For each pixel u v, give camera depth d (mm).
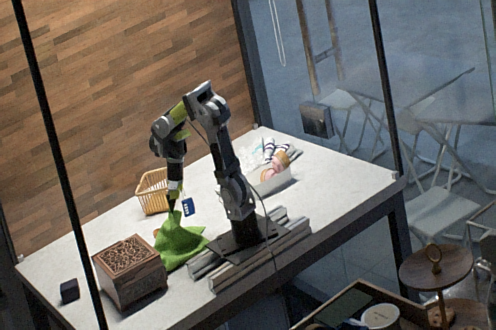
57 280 3162
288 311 4041
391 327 1761
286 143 3462
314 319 1865
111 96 3492
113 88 3492
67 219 3466
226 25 3712
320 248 2958
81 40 3400
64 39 3366
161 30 3565
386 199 3077
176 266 2980
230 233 2945
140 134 3577
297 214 3068
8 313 3537
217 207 3293
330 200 3086
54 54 3353
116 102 3506
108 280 2874
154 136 2967
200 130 3715
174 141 2954
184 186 3540
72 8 3366
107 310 2882
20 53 3287
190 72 3655
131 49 3510
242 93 3795
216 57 3708
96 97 3461
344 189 3126
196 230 3157
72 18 3371
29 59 2366
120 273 2833
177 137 2941
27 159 3353
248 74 3775
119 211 3514
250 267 2828
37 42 3314
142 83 3553
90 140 3472
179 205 3402
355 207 2998
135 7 3495
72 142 3435
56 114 3388
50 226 3434
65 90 3394
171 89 3621
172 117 2895
